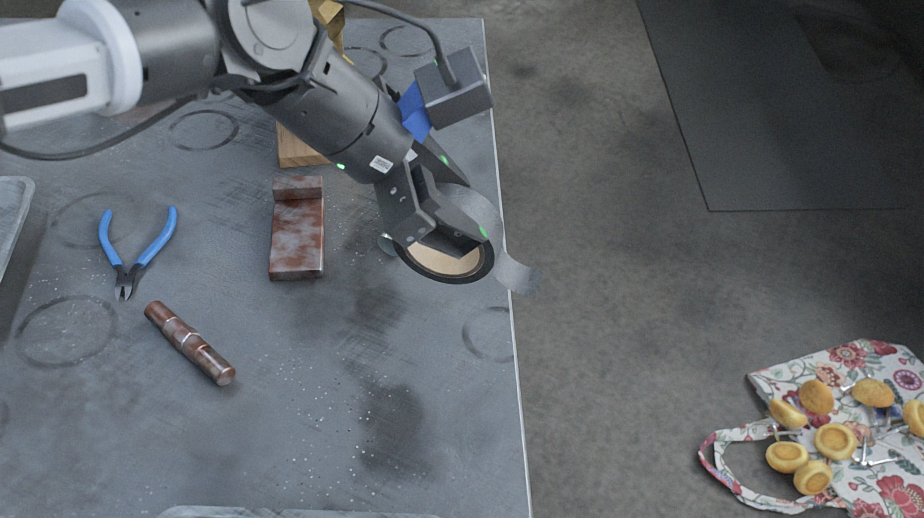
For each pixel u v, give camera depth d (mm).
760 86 2654
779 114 2554
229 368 738
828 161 2403
